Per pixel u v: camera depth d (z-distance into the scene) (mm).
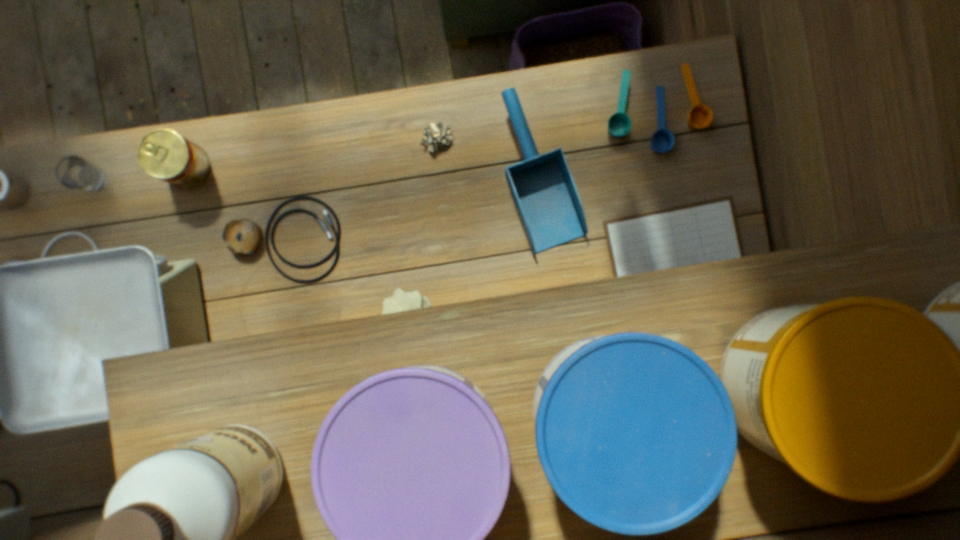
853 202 1135
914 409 590
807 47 1204
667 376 591
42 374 1193
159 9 2363
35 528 1335
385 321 716
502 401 713
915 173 976
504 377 714
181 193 1443
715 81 1450
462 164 1445
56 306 1197
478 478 589
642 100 1449
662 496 588
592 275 1438
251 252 1435
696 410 590
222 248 1440
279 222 1442
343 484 588
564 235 1437
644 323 716
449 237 1441
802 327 591
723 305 716
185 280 1373
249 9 2363
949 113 896
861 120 1080
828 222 1220
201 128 1447
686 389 591
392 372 589
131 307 1197
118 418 713
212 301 1437
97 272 1199
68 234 1437
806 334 592
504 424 712
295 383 714
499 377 714
